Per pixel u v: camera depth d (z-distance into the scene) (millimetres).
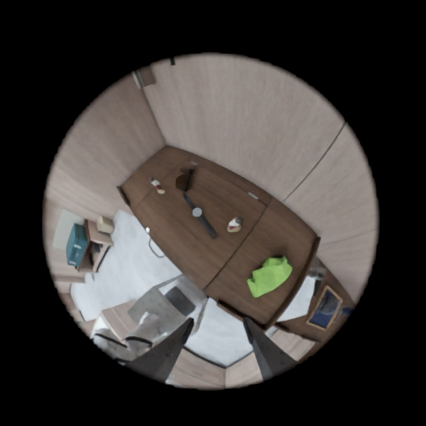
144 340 208
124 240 1209
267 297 269
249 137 252
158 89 184
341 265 244
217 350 641
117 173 445
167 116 340
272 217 359
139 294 950
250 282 283
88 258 1007
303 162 191
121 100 160
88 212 889
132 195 466
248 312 259
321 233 292
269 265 288
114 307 556
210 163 475
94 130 170
